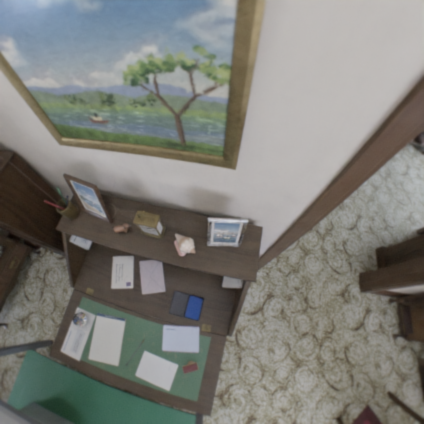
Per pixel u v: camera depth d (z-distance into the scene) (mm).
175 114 404
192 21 240
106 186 862
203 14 230
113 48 295
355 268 1621
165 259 739
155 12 237
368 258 1653
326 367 1281
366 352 1299
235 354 1376
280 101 351
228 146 438
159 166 639
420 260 1027
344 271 1617
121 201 860
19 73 366
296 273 1643
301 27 237
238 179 603
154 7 231
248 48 246
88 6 239
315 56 264
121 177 759
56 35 284
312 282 1596
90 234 792
